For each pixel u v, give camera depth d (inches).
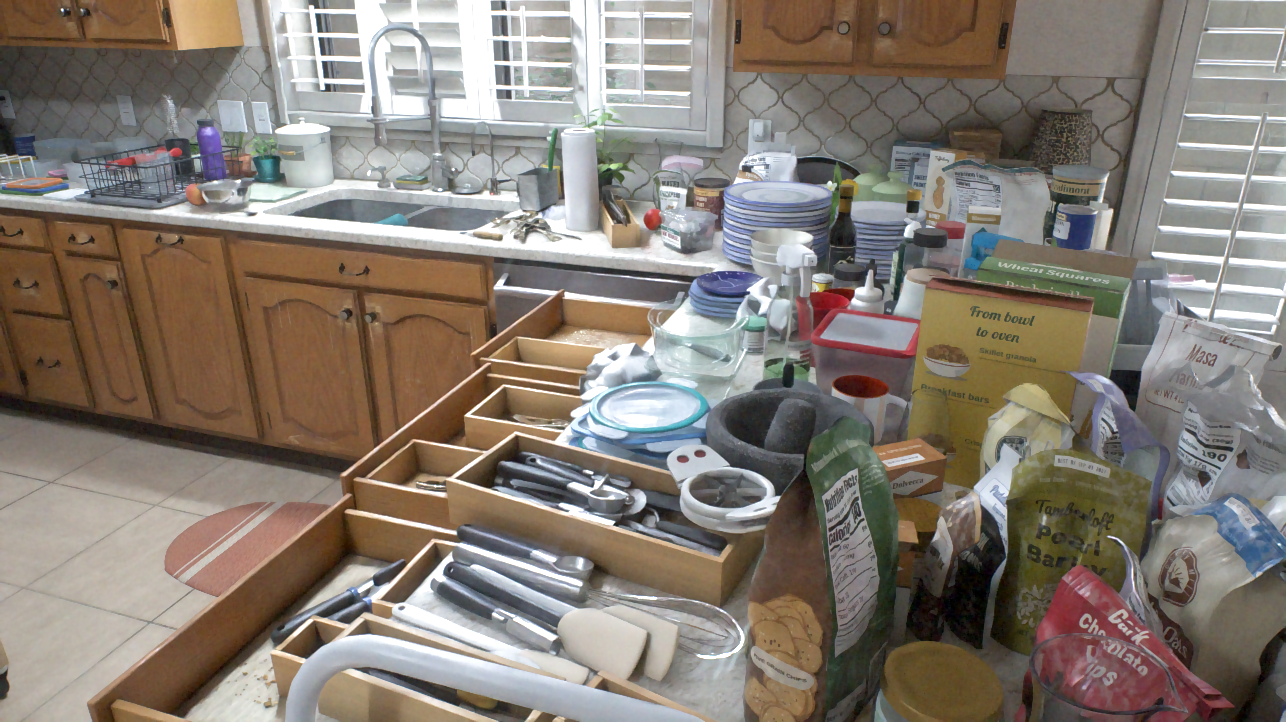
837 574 28.54
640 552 39.37
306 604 48.10
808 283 55.46
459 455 59.53
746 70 92.56
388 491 54.29
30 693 82.48
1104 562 33.04
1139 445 38.85
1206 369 42.39
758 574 29.74
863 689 31.64
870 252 80.71
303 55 125.06
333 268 103.56
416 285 100.67
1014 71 95.25
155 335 117.18
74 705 81.10
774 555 29.16
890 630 32.70
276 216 106.02
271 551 103.24
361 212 122.78
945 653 29.08
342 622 45.89
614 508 42.62
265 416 117.35
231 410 118.23
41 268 119.40
